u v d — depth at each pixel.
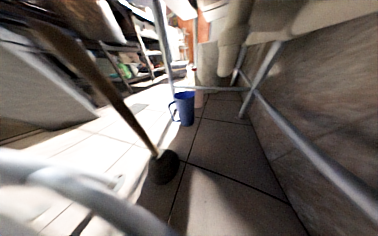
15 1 0.865
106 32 0.894
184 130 0.501
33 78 0.475
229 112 0.612
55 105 0.539
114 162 0.381
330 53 0.237
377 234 0.166
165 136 0.475
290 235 0.225
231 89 0.456
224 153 0.370
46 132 0.590
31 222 0.124
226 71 0.209
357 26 0.219
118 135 0.512
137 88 1.290
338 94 0.204
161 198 0.273
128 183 0.314
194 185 0.290
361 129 0.176
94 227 0.255
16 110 0.496
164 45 0.428
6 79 0.453
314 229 0.220
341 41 0.229
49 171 0.176
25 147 0.508
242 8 0.144
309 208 0.224
